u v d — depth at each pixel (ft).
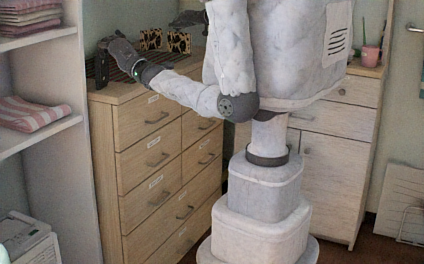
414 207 7.060
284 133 4.216
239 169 4.251
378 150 7.408
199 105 3.536
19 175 5.354
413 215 7.134
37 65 4.682
